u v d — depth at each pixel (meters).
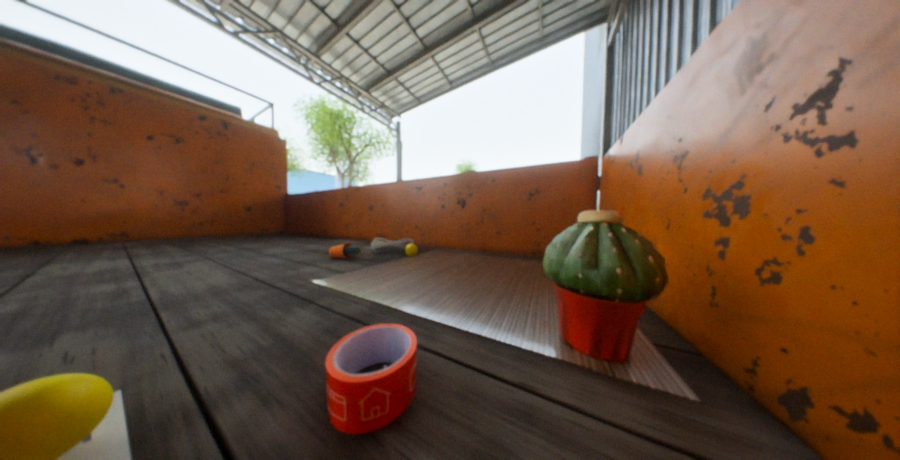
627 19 2.717
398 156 5.232
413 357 0.201
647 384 0.216
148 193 1.572
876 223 0.129
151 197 1.585
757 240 0.210
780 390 0.182
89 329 0.308
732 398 0.200
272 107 2.381
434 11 2.907
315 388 0.210
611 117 3.037
